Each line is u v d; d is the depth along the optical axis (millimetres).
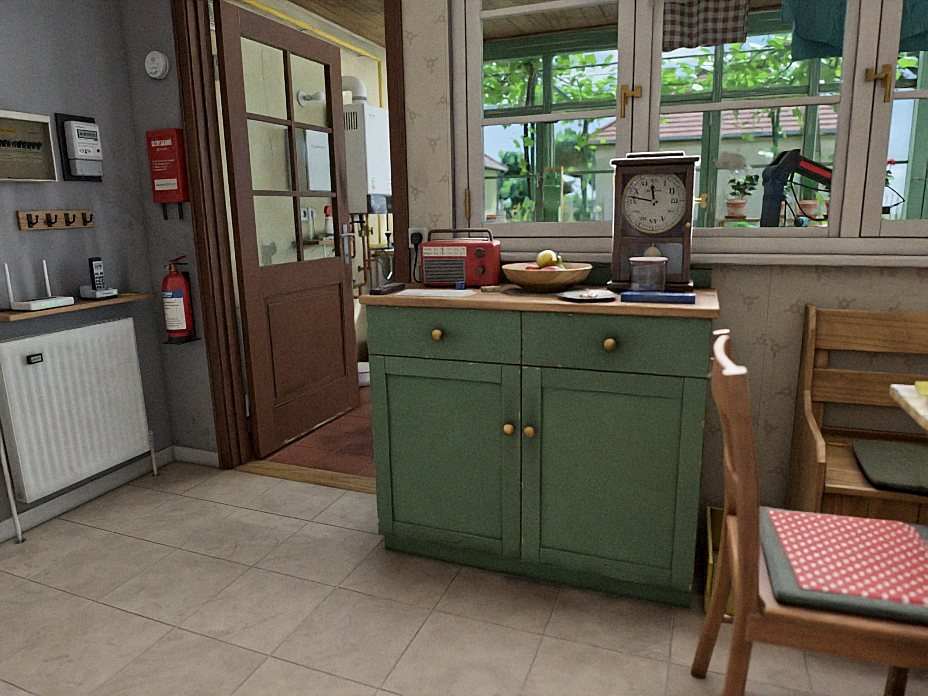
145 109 2588
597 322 1653
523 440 1805
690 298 1693
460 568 2004
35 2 2198
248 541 2194
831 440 1801
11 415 2125
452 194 2176
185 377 2822
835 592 1050
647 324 1606
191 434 2885
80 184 2421
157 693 1482
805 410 1737
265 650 1632
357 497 2527
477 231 2006
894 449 1639
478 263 1992
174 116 2539
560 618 1743
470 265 2002
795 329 1856
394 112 2168
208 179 2578
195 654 1619
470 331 1794
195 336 2742
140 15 2498
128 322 2555
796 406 1873
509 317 1742
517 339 1746
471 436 1874
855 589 1053
